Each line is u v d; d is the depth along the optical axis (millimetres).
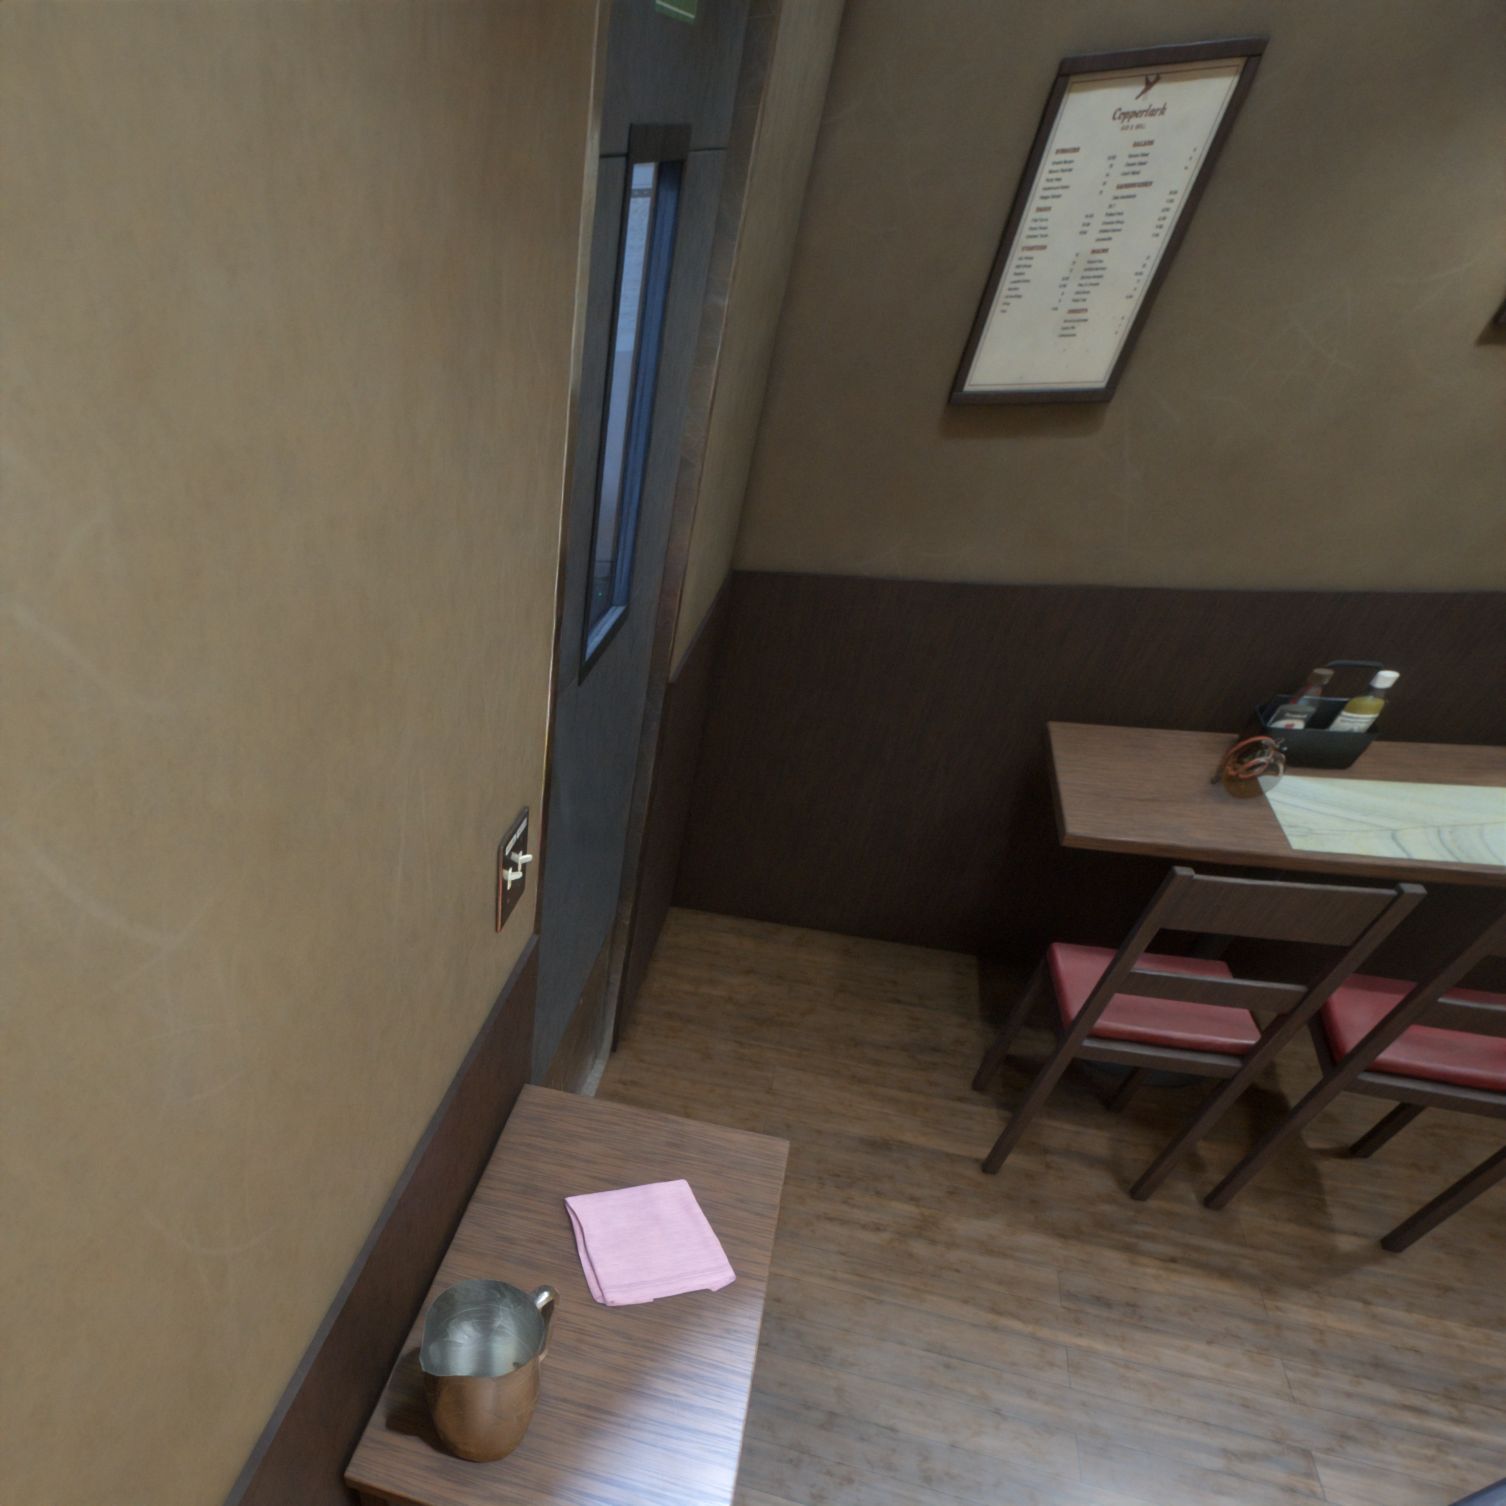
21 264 325
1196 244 2004
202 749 483
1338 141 1880
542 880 1327
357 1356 996
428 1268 1205
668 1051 2829
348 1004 758
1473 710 2355
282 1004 645
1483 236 1907
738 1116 2627
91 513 375
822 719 2795
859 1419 1978
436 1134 1077
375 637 639
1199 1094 2658
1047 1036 2851
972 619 2510
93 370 361
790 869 3154
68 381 352
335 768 631
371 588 616
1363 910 1782
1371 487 2160
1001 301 2121
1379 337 2020
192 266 399
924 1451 1925
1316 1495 1855
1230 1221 2336
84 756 403
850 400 2305
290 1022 664
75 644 383
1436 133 1845
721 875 3252
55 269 337
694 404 1659
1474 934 1790
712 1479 1022
